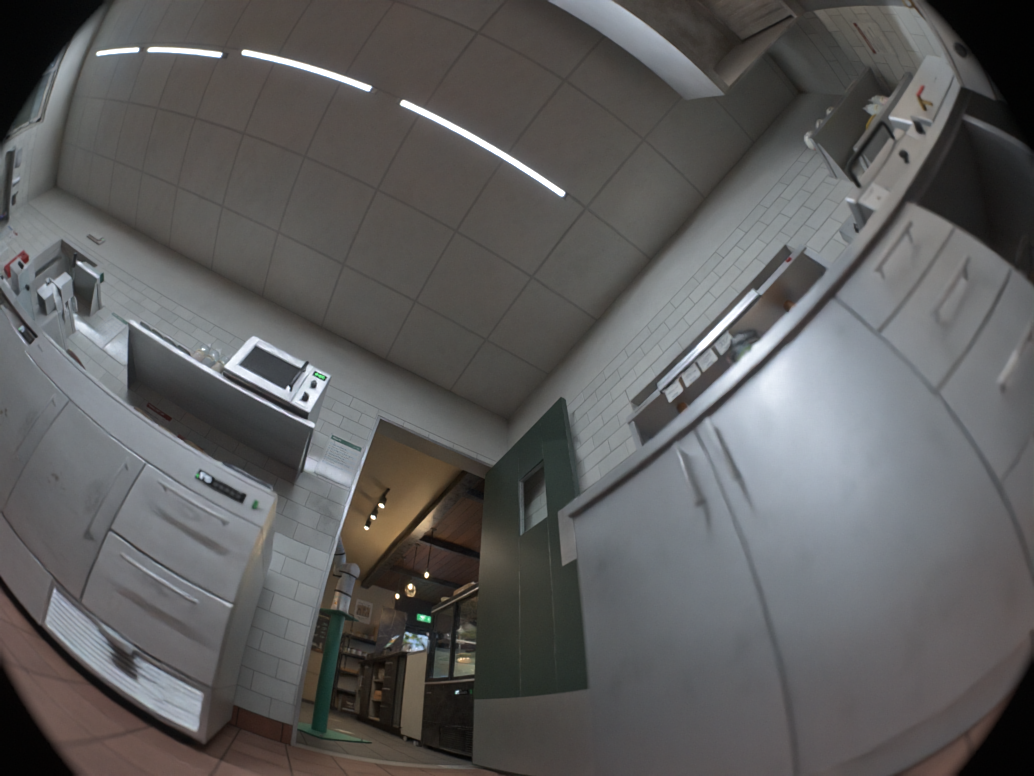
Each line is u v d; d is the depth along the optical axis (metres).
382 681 3.164
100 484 0.514
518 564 1.821
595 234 2.164
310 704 3.744
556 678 1.181
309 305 2.449
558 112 1.641
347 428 2.164
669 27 1.031
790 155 1.295
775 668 0.359
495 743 1.191
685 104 1.523
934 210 0.316
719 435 0.701
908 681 0.147
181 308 1.769
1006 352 0.142
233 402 1.428
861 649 0.252
